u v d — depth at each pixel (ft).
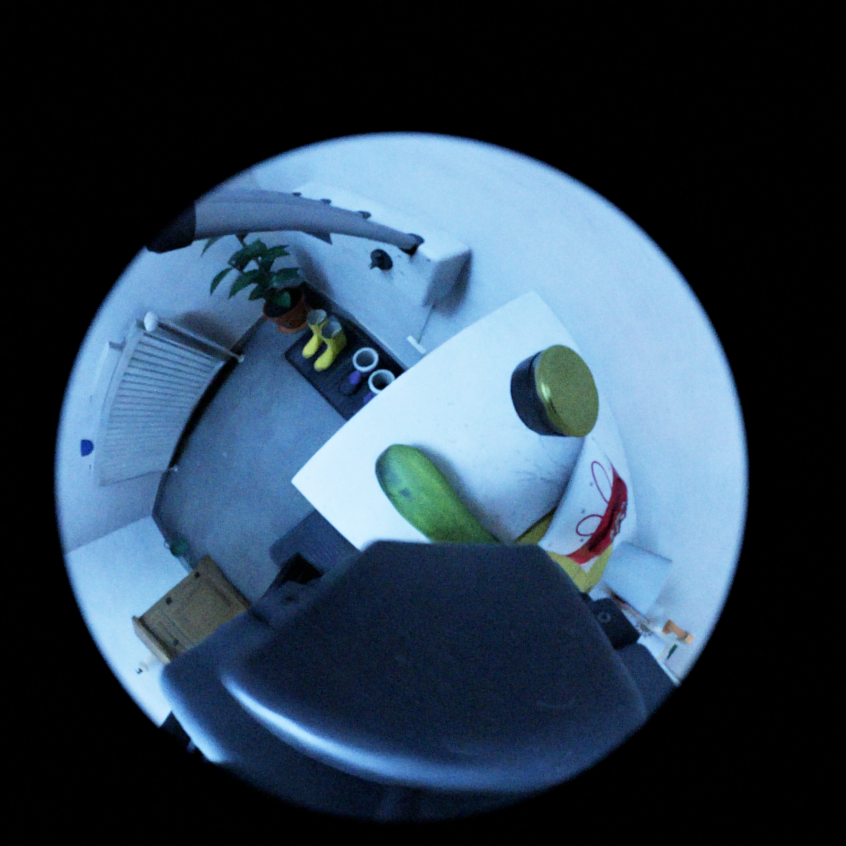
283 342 2.898
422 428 0.624
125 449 1.219
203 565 3.110
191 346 1.549
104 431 0.691
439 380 0.604
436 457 0.641
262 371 2.955
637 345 0.335
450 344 0.585
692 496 0.318
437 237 0.558
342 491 0.637
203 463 3.101
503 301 0.816
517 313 0.572
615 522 0.487
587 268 0.276
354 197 0.429
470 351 0.593
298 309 2.320
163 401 1.635
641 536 0.856
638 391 0.470
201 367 1.995
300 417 3.166
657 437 0.473
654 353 0.277
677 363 0.196
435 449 0.637
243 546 3.442
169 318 0.964
